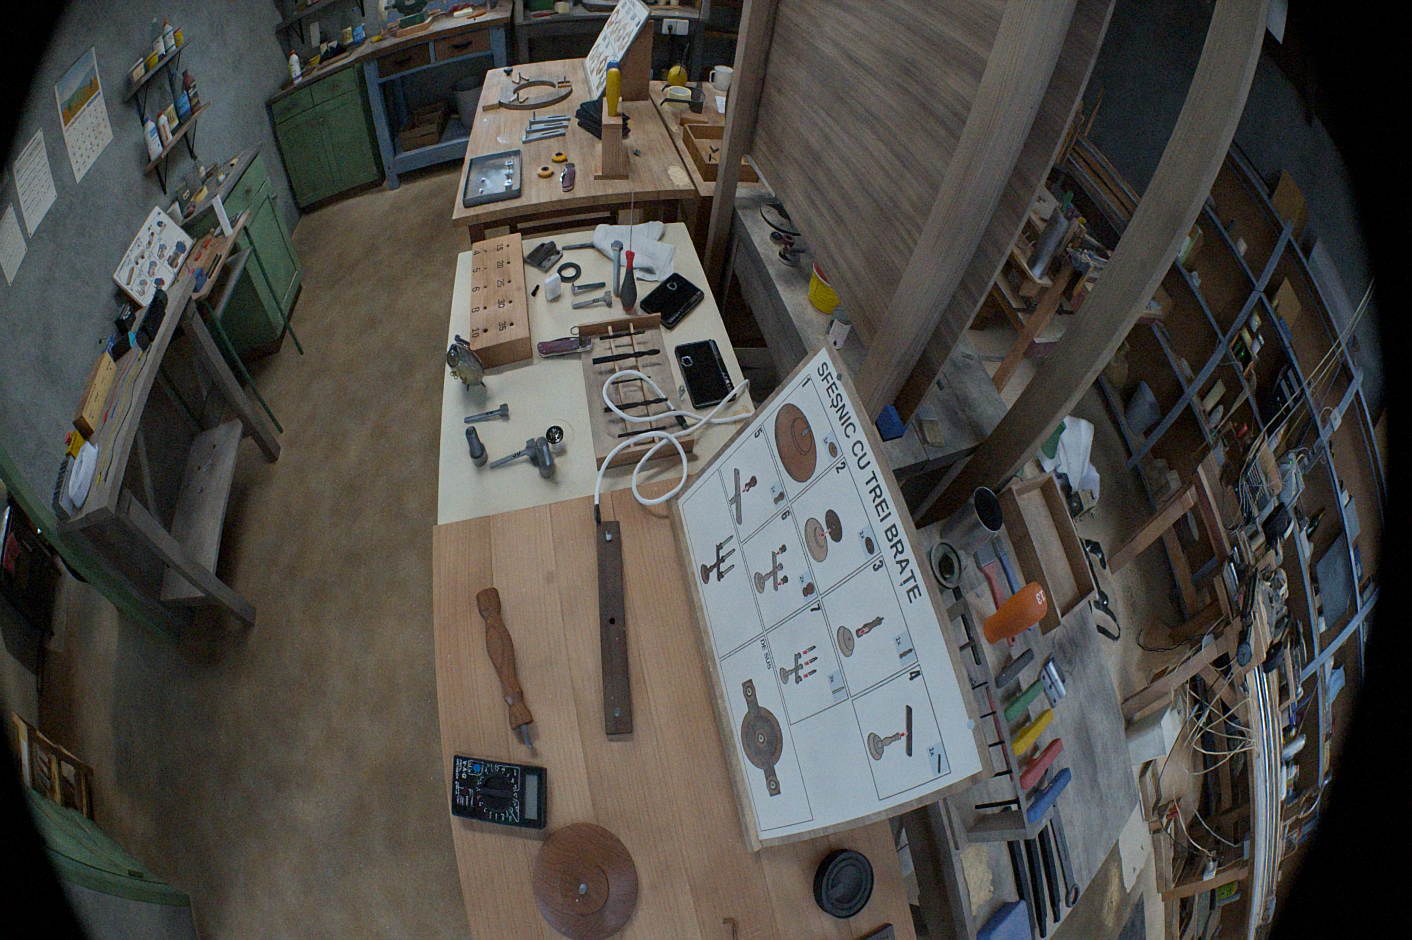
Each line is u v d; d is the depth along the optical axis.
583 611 0.607
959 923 0.417
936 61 0.431
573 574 0.630
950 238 0.434
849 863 0.447
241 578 1.210
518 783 0.464
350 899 0.813
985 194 0.391
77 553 0.408
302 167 2.115
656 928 0.414
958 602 0.515
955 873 0.449
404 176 2.628
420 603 1.350
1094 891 0.885
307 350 1.796
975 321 2.434
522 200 0.963
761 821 0.471
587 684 0.559
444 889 0.927
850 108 0.631
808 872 0.461
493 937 0.376
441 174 2.643
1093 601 1.603
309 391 1.683
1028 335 1.759
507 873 0.423
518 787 0.462
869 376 0.633
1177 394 1.847
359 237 2.260
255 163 1.329
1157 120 1.556
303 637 1.189
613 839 0.456
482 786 0.453
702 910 0.431
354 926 0.768
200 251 1.027
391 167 2.412
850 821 0.386
